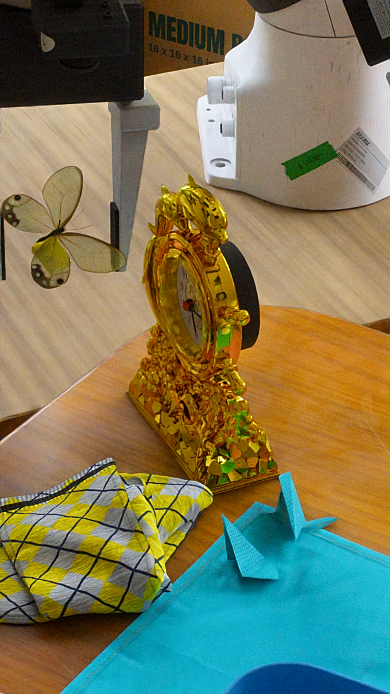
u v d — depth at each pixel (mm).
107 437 1037
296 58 1372
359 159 1412
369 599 922
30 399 1200
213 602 918
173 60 2584
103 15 741
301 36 1361
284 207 1424
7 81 804
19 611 906
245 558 937
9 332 1268
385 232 1393
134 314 1290
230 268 968
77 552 923
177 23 2549
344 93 1382
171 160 1489
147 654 885
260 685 816
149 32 2584
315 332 1133
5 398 1200
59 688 867
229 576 935
